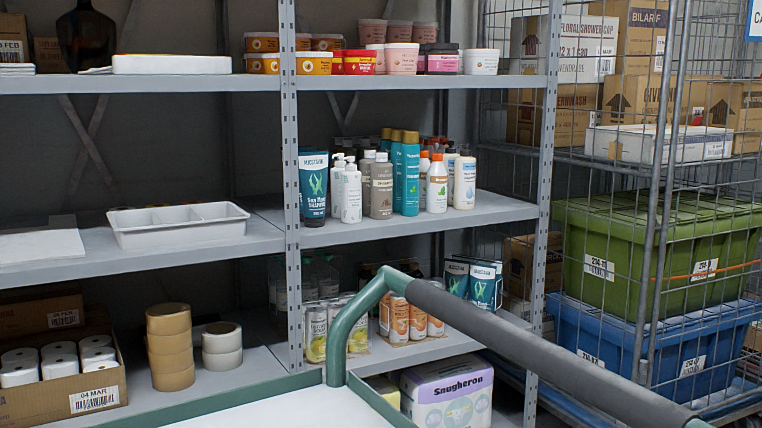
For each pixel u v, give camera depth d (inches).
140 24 69.64
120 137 71.02
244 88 54.12
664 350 75.40
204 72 57.40
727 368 83.39
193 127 74.51
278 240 58.40
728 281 79.82
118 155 71.30
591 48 80.80
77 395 55.32
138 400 58.61
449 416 75.06
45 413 54.38
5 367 57.53
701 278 76.72
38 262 50.97
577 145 83.07
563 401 81.56
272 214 68.17
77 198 70.22
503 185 97.99
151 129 72.38
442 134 89.63
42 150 67.67
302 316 66.88
